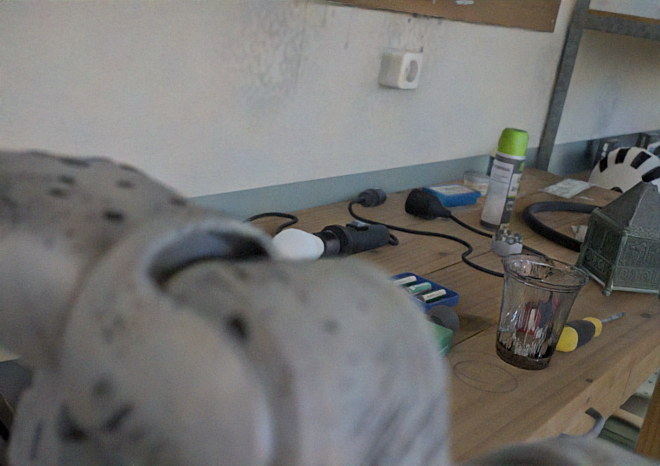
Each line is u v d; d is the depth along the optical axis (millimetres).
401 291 160
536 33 1849
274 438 133
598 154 2355
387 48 1380
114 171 225
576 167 2369
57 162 218
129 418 144
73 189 192
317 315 136
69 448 193
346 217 1331
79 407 159
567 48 1990
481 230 1389
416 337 152
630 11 2303
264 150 1216
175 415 135
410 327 153
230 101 1124
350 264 163
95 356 151
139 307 148
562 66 2005
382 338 144
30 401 201
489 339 935
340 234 1079
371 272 162
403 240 1258
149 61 988
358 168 1439
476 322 979
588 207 1632
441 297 1012
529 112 1964
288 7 1156
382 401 139
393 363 144
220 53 1079
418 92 1518
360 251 1128
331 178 1381
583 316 1060
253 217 1225
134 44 962
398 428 142
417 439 147
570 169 2333
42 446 197
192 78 1053
